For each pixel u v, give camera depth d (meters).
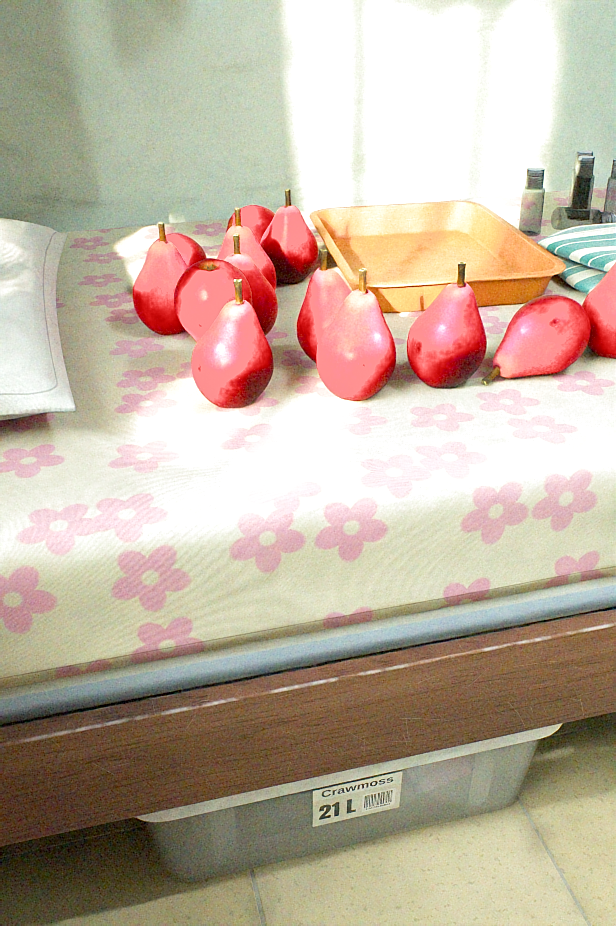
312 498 0.713
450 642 0.816
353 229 1.394
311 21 1.452
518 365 0.888
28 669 0.717
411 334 0.874
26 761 0.734
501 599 0.817
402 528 0.738
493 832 1.021
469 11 1.505
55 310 0.966
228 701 0.758
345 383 0.842
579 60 1.592
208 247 1.371
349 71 1.504
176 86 1.448
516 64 1.568
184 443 0.804
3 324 0.832
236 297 0.824
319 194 1.591
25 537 0.670
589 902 0.942
